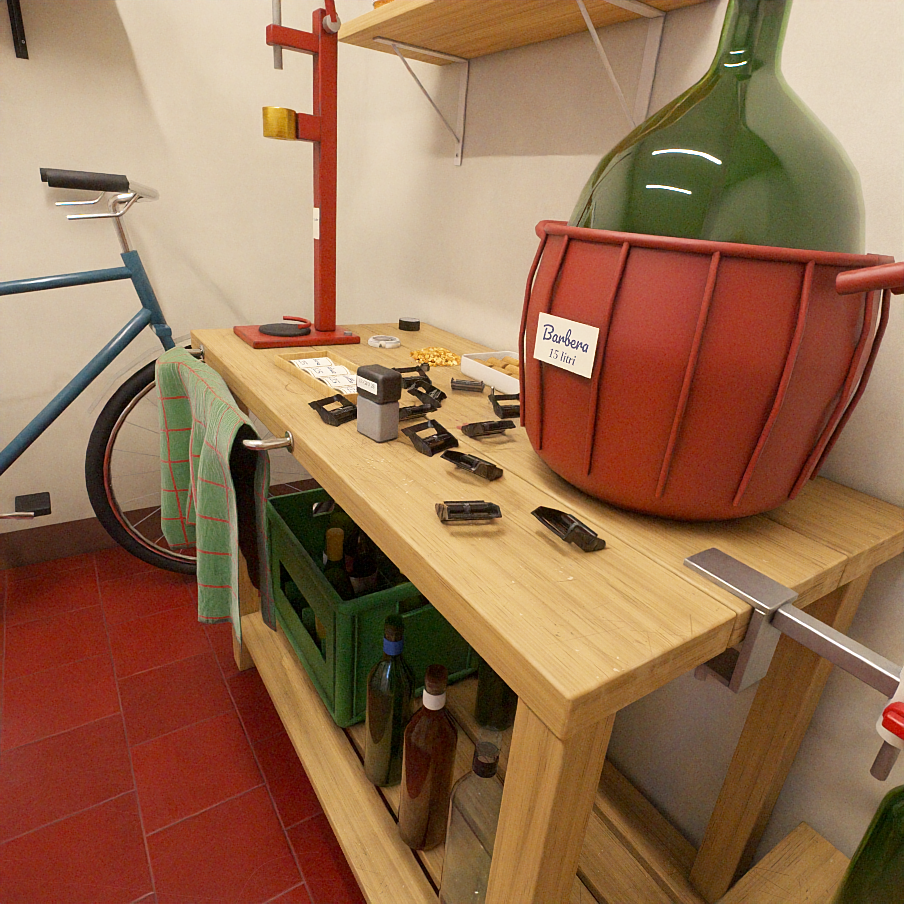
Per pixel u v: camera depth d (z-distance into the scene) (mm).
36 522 1605
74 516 1653
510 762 448
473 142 1113
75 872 925
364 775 956
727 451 467
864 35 586
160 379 904
